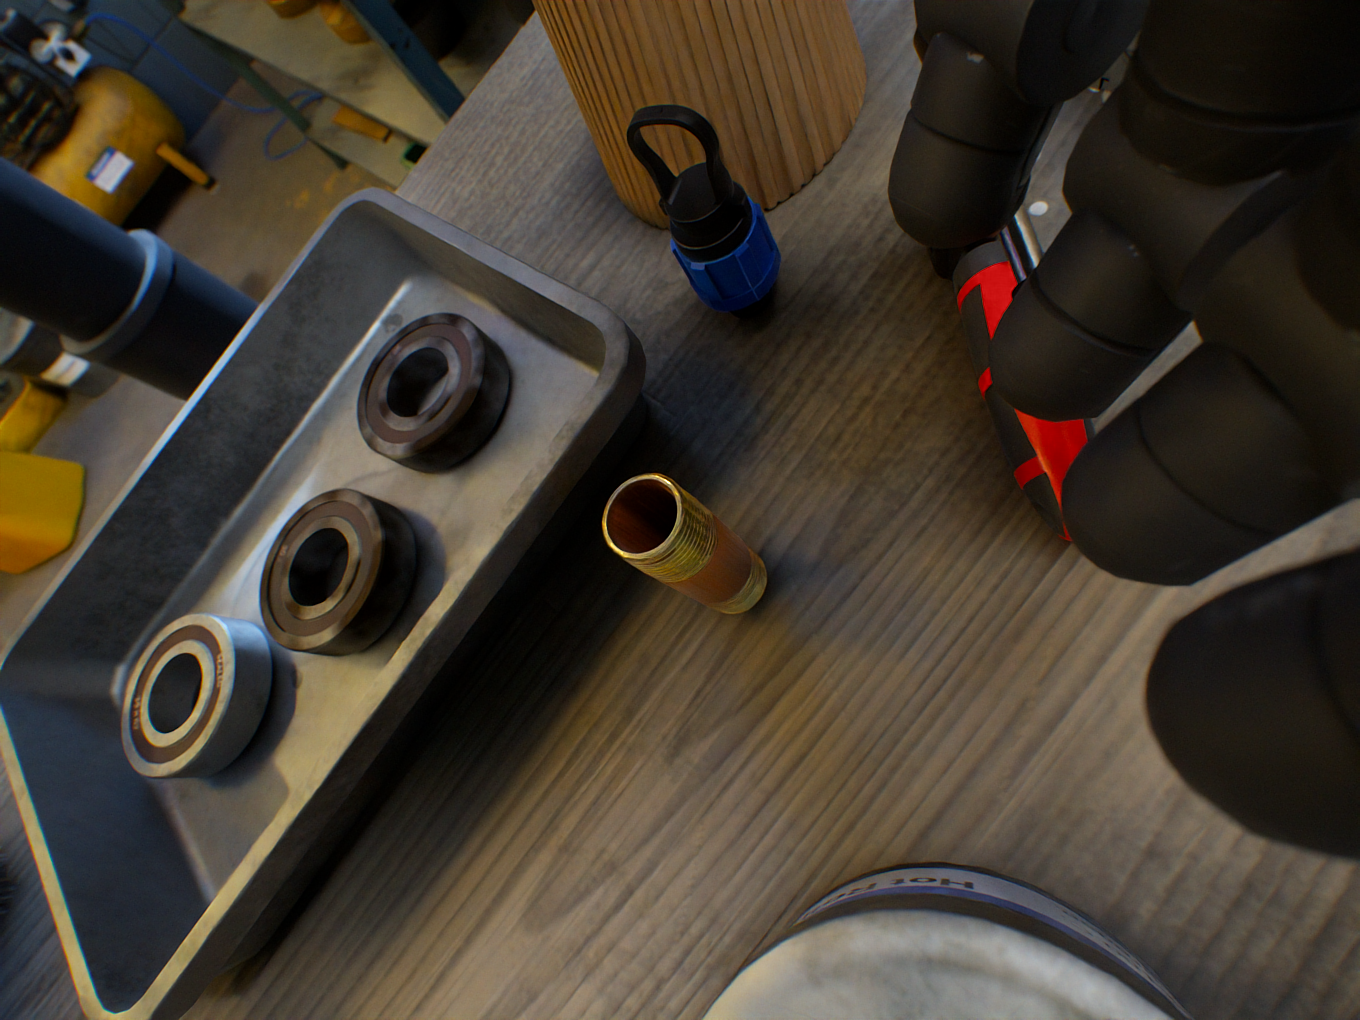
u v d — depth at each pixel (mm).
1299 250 60
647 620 205
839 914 116
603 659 207
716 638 194
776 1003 112
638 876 182
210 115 2608
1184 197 82
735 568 167
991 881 140
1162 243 86
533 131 302
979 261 167
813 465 199
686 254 193
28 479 1969
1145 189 86
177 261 695
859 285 212
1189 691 51
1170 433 76
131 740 251
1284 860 134
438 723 223
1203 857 139
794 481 200
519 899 193
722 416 217
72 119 2112
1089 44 96
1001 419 163
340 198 2055
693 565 150
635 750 194
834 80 216
